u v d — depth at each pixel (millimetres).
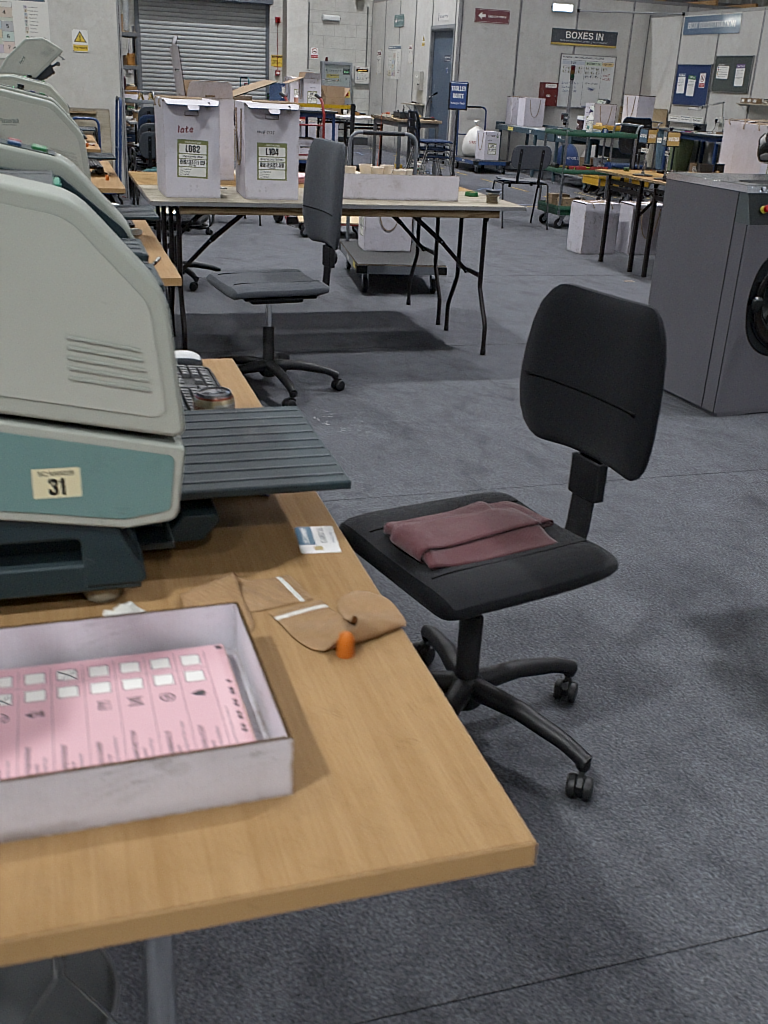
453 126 16695
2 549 1167
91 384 1076
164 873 806
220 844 840
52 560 1168
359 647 1141
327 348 5315
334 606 1226
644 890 1822
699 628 2727
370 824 871
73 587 1168
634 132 12561
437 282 5906
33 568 1148
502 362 5229
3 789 809
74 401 1077
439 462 3812
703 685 2465
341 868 821
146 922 769
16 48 7501
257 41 19861
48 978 1332
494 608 1830
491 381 4885
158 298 1063
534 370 2173
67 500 1117
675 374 4751
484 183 14516
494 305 6563
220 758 864
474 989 1605
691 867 1882
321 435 4030
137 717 959
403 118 12919
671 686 2453
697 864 1890
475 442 4045
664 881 1845
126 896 782
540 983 1622
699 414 4553
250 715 1003
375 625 1156
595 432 2054
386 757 958
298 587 1261
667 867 1879
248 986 1588
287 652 1123
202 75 19813
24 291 1020
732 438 4257
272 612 1200
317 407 4366
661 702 2387
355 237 9025
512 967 1648
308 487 1314
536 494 3563
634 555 3135
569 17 16574
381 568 1988
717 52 15325
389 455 3856
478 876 1834
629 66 17190
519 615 2744
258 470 1345
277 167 4742
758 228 4223
